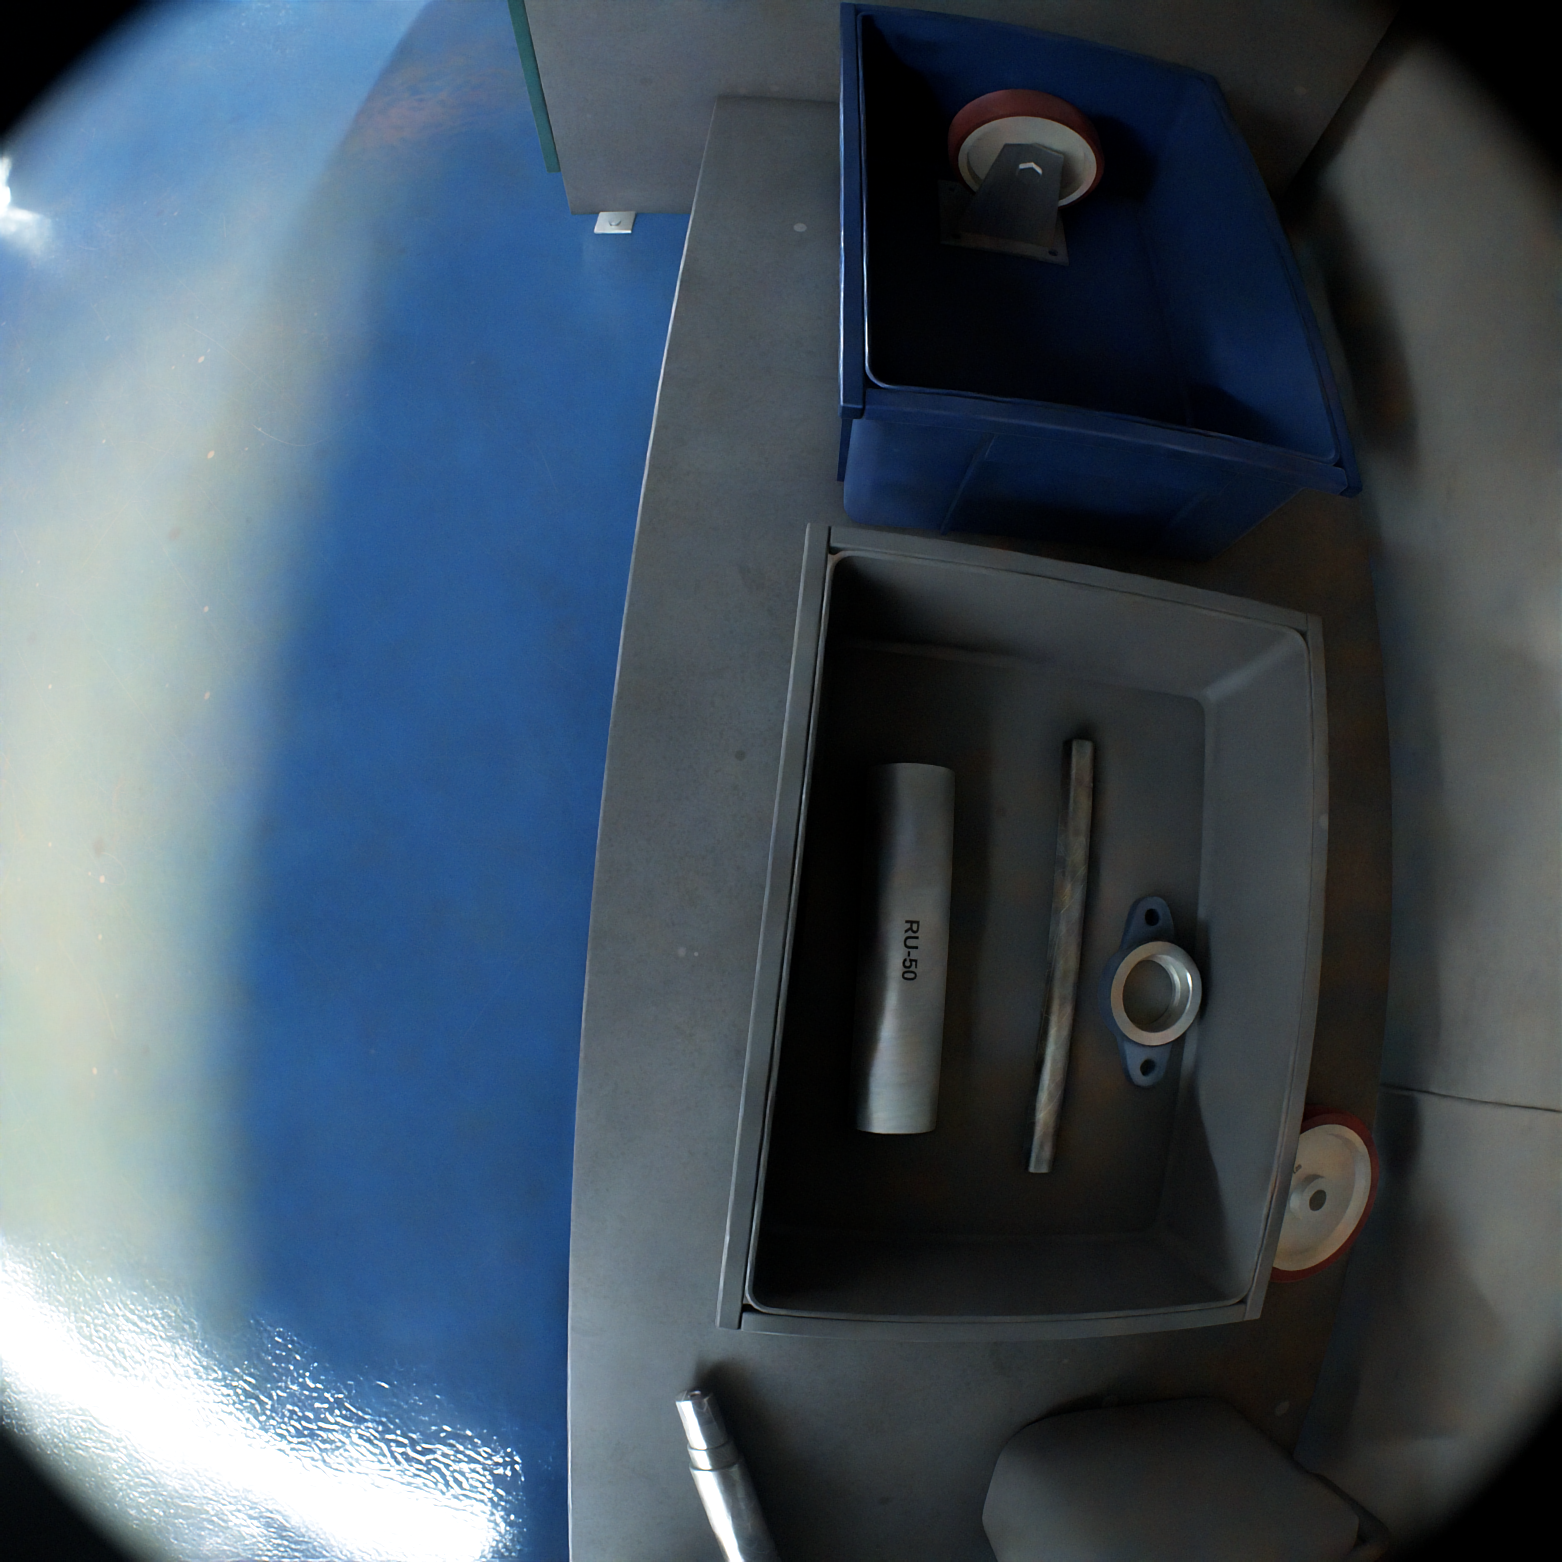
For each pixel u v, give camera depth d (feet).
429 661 2.445
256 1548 1.907
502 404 2.585
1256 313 1.587
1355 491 1.366
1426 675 1.877
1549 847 1.375
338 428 2.571
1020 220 1.943
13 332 2.694
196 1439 1.989
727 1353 1.614
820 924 1.750
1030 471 1.584
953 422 1.369
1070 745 1.763
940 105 1.853
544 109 2.200
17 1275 2.043
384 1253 2.166
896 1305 1.318
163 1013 2.254
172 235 2.756
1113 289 2.026
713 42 1.929
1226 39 1.575
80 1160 2.152
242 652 2.442
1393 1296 1.574
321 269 2.693
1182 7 1.513
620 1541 1.513
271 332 2.643
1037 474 1.593
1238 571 1.914
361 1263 2.157
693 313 1.992
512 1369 2.118
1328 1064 1.729
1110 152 1.918
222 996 2.272
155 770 2.376
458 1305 2.148
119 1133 2.180
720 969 1.748
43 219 2.837
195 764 2.382
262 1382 2.059
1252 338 1.622
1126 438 1.351
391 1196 2.197
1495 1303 1.198
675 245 2.703
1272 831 1.540
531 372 2.606
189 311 2.672
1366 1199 1.561
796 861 1.393
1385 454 2.004
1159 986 1.740
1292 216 2.290
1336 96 1.623
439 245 2.705
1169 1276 1.425
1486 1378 1.119
